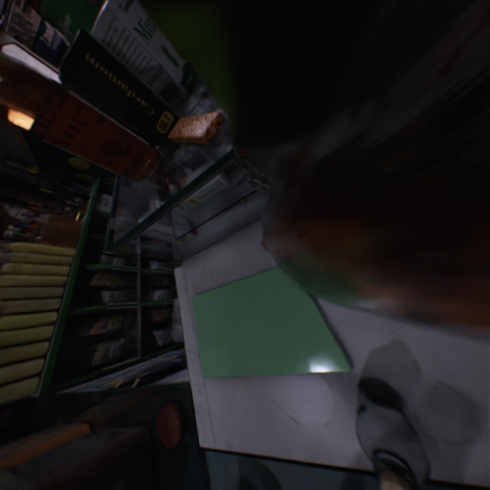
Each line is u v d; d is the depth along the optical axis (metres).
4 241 1.048
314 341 0.204
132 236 0.276
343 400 0.182
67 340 1.002
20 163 1.275
